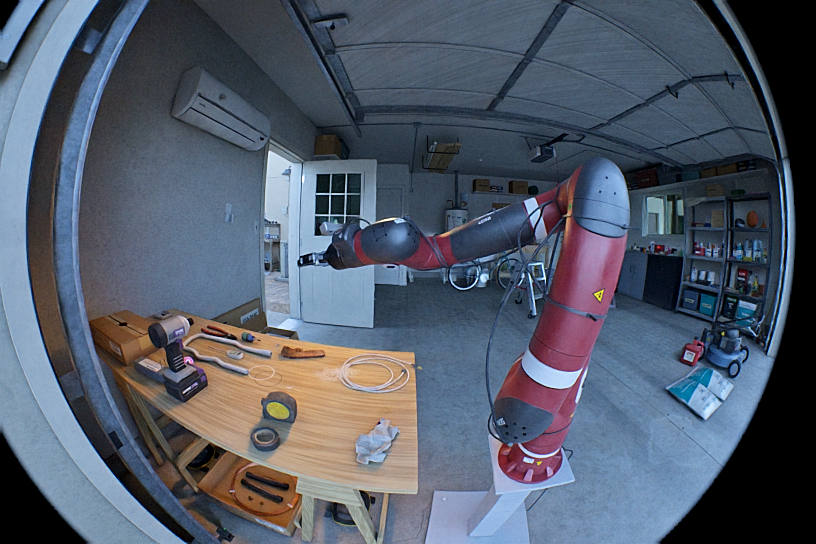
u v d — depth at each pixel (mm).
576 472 499
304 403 503
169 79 829
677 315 1506
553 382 240
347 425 438
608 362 1356
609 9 384
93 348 182
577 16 550
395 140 3669
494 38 931
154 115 805
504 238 453
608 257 216
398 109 1973
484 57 1121
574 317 236
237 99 1225
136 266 789
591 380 1220
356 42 1103
